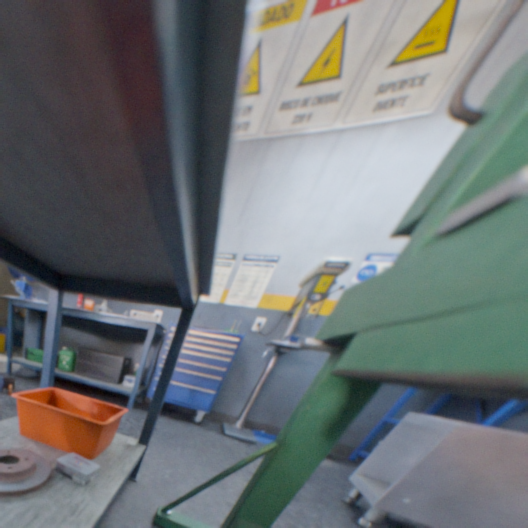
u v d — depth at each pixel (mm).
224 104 243
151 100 188
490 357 238
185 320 886
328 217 2010
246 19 191
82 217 505
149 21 149
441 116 1721
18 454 733
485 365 239
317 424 629
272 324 2367
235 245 2277
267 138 2002
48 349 1154
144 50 161
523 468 927
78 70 241
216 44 205
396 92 1748
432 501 1061
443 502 1046
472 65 468
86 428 821
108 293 963
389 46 1716
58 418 853
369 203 1916
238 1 184
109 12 150
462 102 478
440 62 1674
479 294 275
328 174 1944
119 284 936
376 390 564
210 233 465
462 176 455
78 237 608
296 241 2119
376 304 435
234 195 2172
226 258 2329
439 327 300
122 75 176
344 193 1944
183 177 275
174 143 222
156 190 280
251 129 2016
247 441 2277
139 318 2275
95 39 217
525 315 230
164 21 152
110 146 315
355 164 1886
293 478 695
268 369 2281
